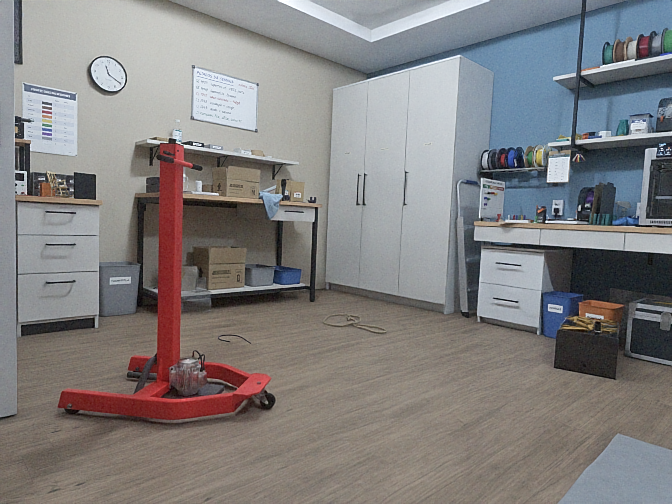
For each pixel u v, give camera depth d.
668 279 3.090
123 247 3.470
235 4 3.566
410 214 3.995
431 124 3.817
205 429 1.564
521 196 3.825
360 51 4.435
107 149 3.336
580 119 3.477
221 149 3.731
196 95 3.755
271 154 4.316
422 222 3.903
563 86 3.467
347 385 2.042
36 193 3.035
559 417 1.795
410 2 3.819
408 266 4.022
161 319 1.757
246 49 4.043
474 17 3.607
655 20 3.117
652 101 3.138
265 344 2.643
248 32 4.043
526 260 3.220
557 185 3.603
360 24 4.288
